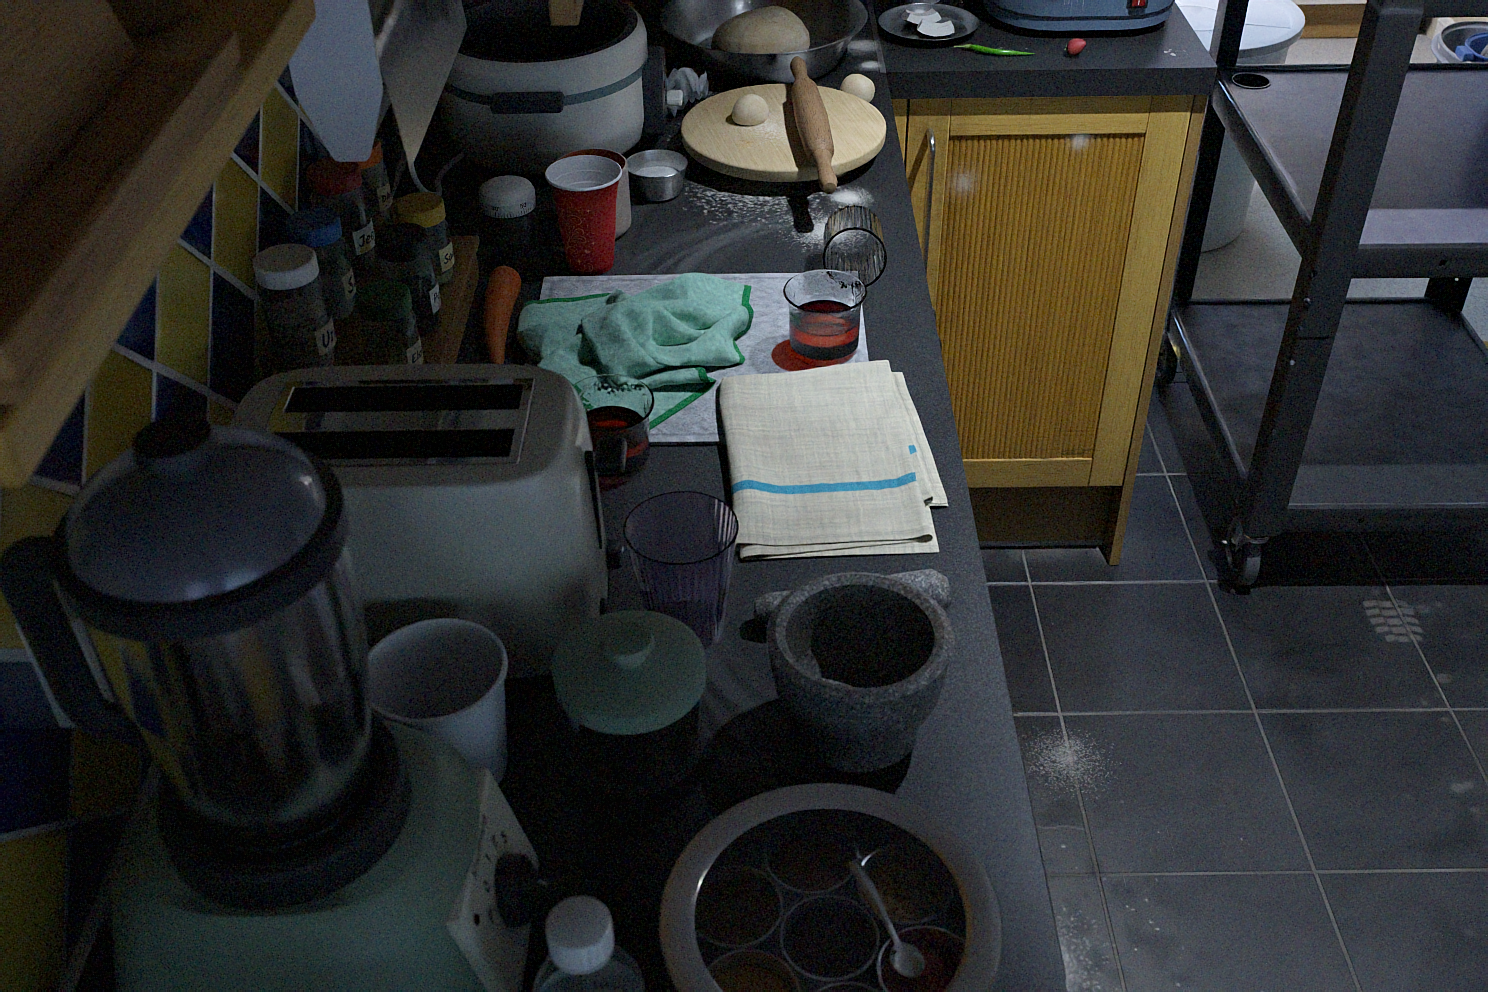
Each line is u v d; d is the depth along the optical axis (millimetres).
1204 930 1984
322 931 761
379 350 1329
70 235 577
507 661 978
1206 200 2760
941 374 1416
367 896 769
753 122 1770
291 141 1364
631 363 1381
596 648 974
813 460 1294
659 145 1824
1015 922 927
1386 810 2140
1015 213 2148
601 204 1514
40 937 869
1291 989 1912
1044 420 2381
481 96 1668
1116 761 2219
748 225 1657
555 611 1048
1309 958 1947
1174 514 2680
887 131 1848
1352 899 2020
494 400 1079
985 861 964
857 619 1058
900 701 959
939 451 1318
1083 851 2089
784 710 1073
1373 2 1888
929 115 2049
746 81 1950
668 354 1404
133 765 1002
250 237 1249
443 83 1193
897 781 1019
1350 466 2468
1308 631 2435
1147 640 2423
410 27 1110
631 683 948
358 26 987
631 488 1282
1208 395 2625
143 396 1026
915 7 2154
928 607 1019
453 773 847
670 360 1394
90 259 581
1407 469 2460
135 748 1006
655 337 1430
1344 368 2700
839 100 1832
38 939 867
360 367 1092
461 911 794
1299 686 2337
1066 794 2171
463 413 1042
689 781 1000
